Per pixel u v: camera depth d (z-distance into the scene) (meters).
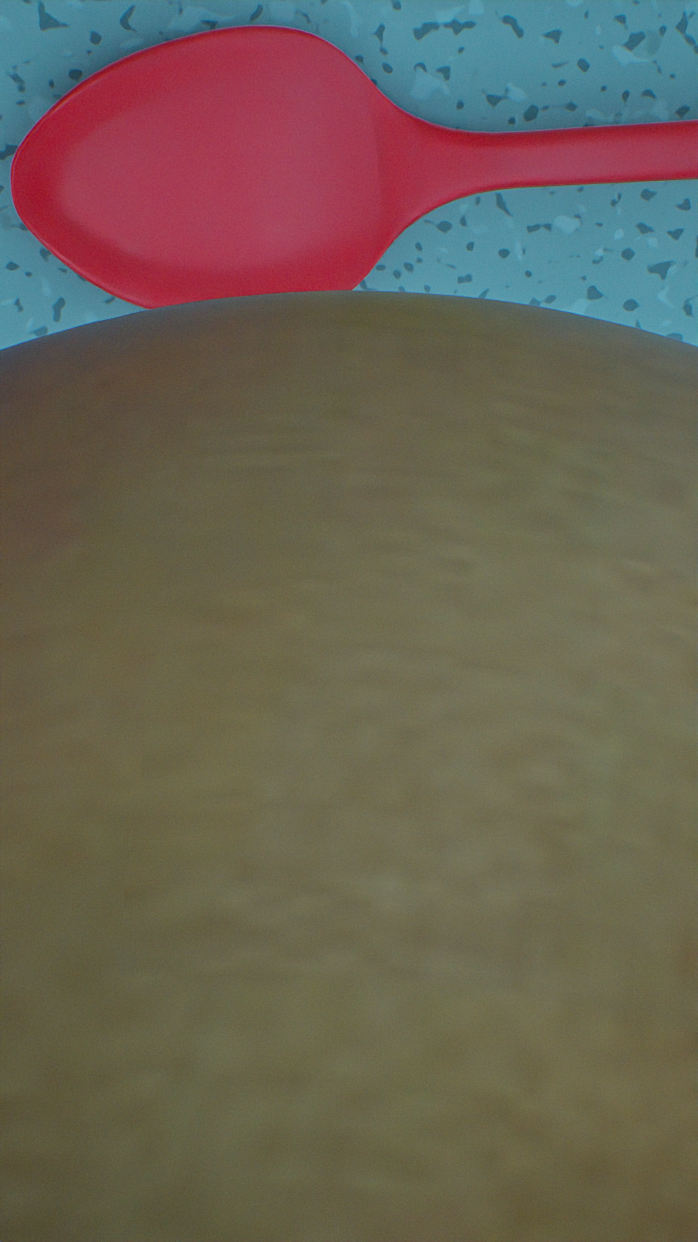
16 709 0.114
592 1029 0.101
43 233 0.371
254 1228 0.095
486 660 0.114
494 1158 0.097
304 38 0.380
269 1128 0.098
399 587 0.117
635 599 0.118
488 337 0.133
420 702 0.112
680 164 0.385
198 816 0.108
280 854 0.106
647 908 0.106
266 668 0.113
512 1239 0.096
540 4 0.391
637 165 0.384
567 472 0.124
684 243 0.397
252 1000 0.101
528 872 0.106
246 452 0.125
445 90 0.390
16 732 0.113
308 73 0.381
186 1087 0.099
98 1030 0.101
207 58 0.377
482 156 0.382
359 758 0.109
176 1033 0.100
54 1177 0.097
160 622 0.116
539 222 0.394
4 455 0.129
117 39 0.383
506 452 0.125
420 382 0.129
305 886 0.105
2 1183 0.098
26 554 0.122
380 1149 0.097
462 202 0.392
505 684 0.113
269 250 0.384
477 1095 0.099
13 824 0.109
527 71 0.391
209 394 0.129
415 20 0.388
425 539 0.119
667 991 0.103
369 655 0.114
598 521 0.122
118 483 0.124
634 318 0.397
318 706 0.111
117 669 0.114
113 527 0.122
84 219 0.375
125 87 0.374
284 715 0.111
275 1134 0.097
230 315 0.135
